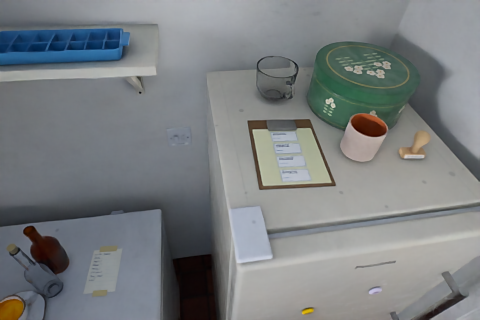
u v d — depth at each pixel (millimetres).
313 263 527
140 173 1219
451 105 782
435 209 607
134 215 1198
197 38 860
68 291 988
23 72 622
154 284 1019
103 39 720
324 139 719
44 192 1202
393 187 628
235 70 912
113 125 1027
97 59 655
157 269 1056
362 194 611
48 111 946
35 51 665
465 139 750
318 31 910
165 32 833
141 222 1179
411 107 831
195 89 981
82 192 1241
